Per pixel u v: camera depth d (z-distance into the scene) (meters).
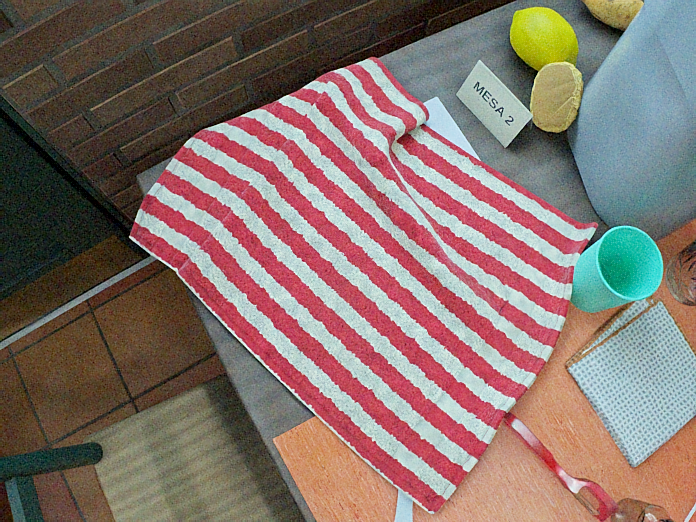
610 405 0.569
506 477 0.560
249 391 0.581
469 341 0.590
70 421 1.282
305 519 0.550
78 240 1.108
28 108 0.695
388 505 0.553
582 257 0.567
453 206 0.632
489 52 0.692
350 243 0.619
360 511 0.551
